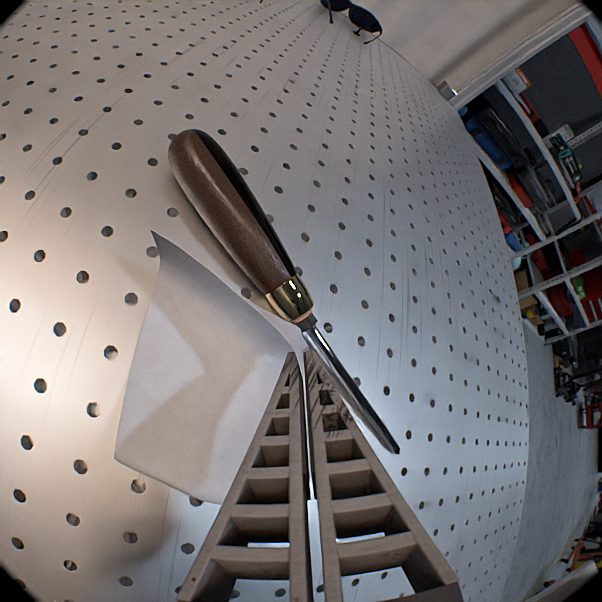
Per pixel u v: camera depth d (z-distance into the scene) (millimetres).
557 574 1982
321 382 100
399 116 363
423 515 163
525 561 1456
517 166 1015
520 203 1192
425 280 244
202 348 129
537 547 1637
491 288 329
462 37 498
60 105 119
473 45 508
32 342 89
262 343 139
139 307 121
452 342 239
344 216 214
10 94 97
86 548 69
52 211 107
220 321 134
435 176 345
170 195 146
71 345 99
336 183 223
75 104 125
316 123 241
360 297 195
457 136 520
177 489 102
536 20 361
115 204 127
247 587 96
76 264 109
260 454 73
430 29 515
